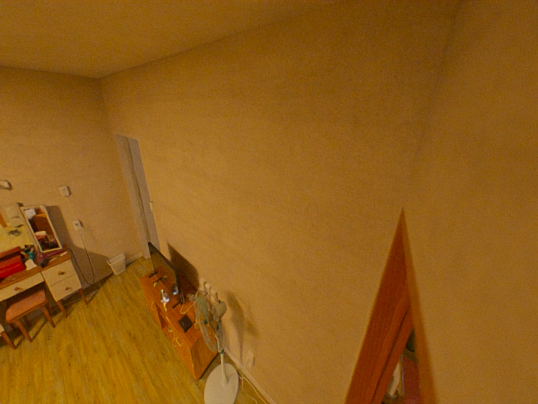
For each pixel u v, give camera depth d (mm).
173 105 1572
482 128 251
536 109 166
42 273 2252
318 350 1232
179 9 775
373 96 695
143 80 1791
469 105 308
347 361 1101
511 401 130
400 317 751
